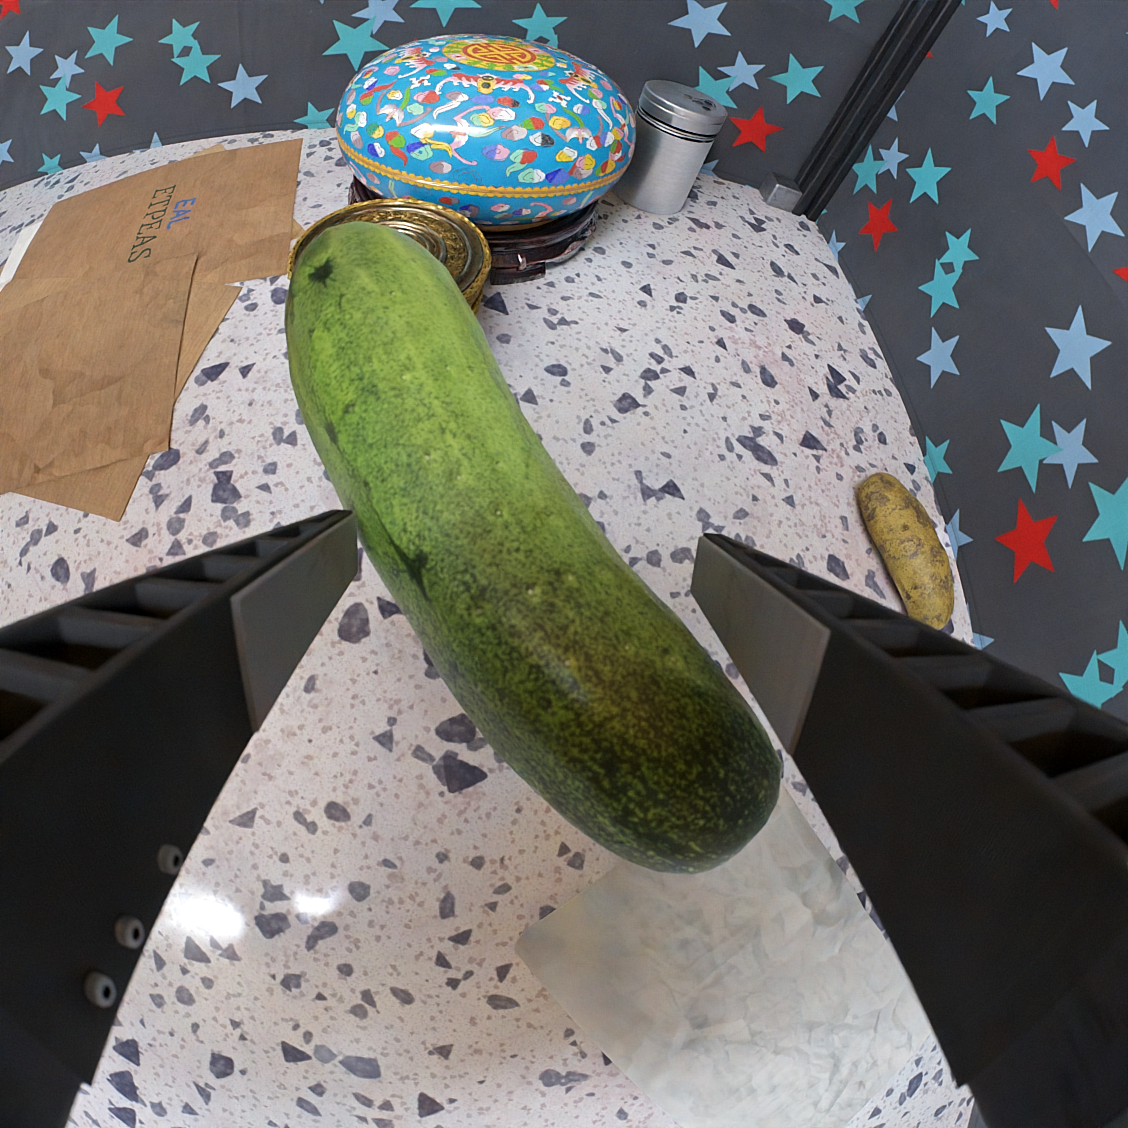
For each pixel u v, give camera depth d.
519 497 0.095
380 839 0.206
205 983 0.161
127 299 0.261
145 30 0.213
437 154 0.232
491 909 0.204
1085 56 0.123
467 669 0.089
